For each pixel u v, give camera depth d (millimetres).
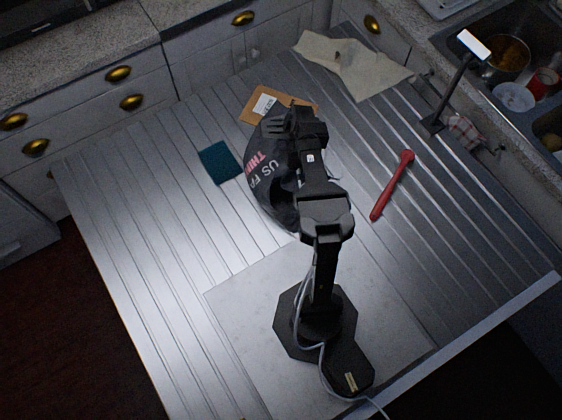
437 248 1239
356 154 1357
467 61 1119
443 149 1363
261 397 1078
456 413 1915
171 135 1383
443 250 1237
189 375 1111
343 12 1877
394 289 1207
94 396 1942
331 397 1078
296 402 1073
